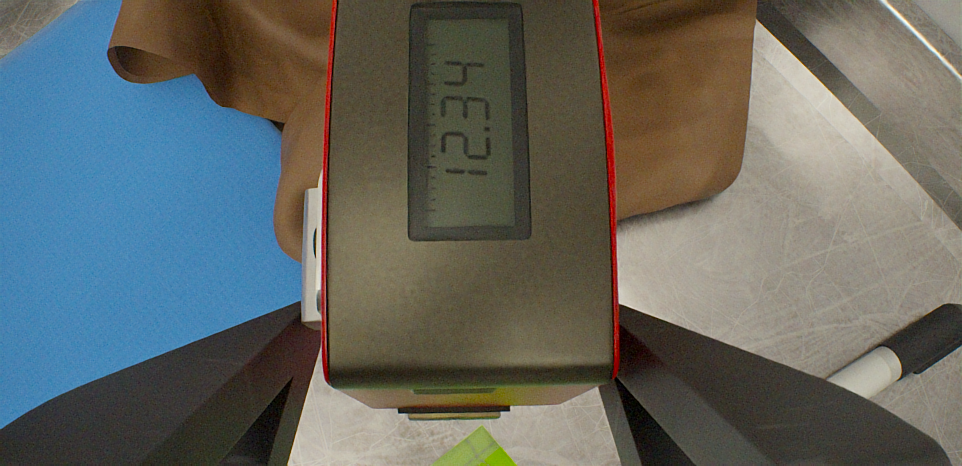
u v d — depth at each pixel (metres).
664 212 0.312
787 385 0.095
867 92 0.329
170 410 0.086
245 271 0.272
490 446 0.268
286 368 0.123
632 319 0.127
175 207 0.277
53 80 0.292
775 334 0.298
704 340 0.114
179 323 0.263
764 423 0.084
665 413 0.106
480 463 0.265
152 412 0.085
